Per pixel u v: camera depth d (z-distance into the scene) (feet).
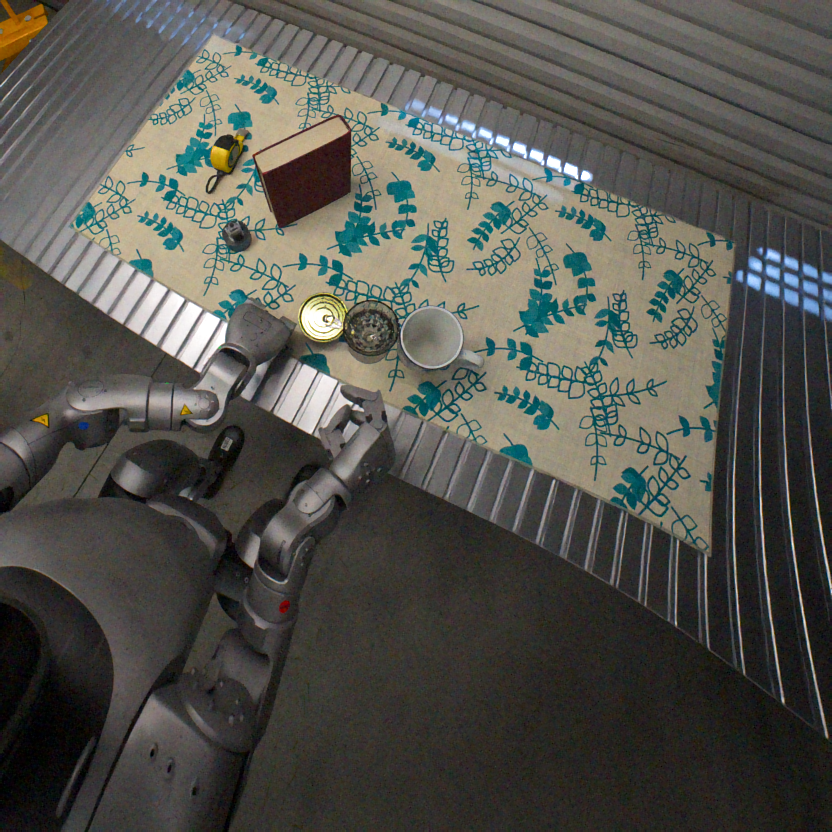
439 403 2.574
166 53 3.908
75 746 1.067
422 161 3.389
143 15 4.173
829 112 2.920
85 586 1.247
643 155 4.032
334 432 2.124
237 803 1.180
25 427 1.659
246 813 3.180
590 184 3.268
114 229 3.133
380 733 3.327
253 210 3.212
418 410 2.557
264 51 3.910
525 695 3.417
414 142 3.467
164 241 3.095
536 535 2.203
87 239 3.096
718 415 2.456
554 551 2.164
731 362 2.605
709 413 2.464
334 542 3.943
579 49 3.603
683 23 3.051
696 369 2.593
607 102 3.807
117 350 4.865
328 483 1.855
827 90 2.811
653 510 2.237
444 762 3.267
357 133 3.510
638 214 3.138
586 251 3.020
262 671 1.554
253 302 2.591
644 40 3.303
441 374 2.659
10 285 5.198
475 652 3.531
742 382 2.544
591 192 3.236
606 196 3.217
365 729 3.337
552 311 2.828
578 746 3.309
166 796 1.057
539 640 3.563
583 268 2.962
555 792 3.219
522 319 2.811
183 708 1.143
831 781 3.303
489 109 3.605
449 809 3.180
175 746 1.092
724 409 2.474
